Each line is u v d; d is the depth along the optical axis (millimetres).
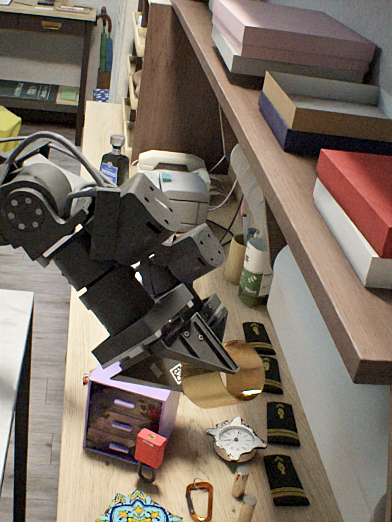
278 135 960
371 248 637
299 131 923
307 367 953
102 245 685
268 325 1552
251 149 934
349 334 565
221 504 1082
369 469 733
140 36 2347
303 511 1093
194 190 1833
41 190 676
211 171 2290
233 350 801
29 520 2104
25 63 5031
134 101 2171
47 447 2386
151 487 1092
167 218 698
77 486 1070
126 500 1043
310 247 693
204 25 1675
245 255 1591
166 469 1131
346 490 788
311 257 674
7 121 4264
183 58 2110
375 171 727
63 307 3148
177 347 714
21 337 1428
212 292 1640
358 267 651
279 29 1164
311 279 662
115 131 2518
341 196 705
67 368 1318
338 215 711
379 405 782
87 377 1290
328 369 877
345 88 1086
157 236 688
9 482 2223
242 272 1612
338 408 827
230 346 794
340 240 707
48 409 2554
